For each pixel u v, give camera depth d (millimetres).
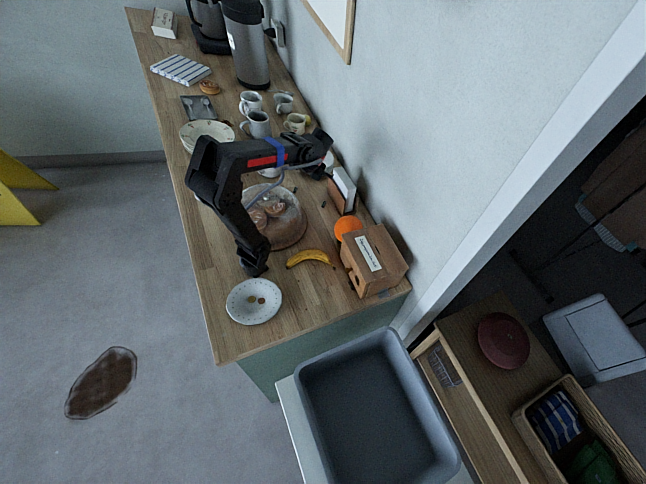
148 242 1768
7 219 1611
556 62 420
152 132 1949
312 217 1054
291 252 953
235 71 1416
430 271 877
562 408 1134
